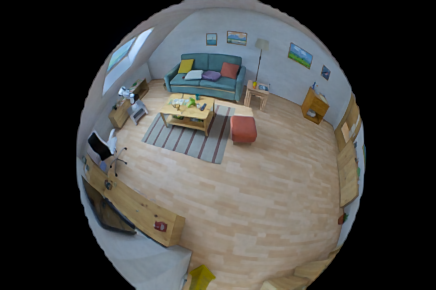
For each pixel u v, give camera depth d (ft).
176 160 7.057
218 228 5.499
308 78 7.155
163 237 3.697
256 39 6.363
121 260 0.939
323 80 6.231
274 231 5.353
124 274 0.517
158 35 5.272
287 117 8.981
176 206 5.897
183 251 4.239
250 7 2.726
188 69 8.815
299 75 7.444
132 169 6.674
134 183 6.271
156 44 6.970
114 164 6.746
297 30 3.584
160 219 4.006
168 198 6.056
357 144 4.155
